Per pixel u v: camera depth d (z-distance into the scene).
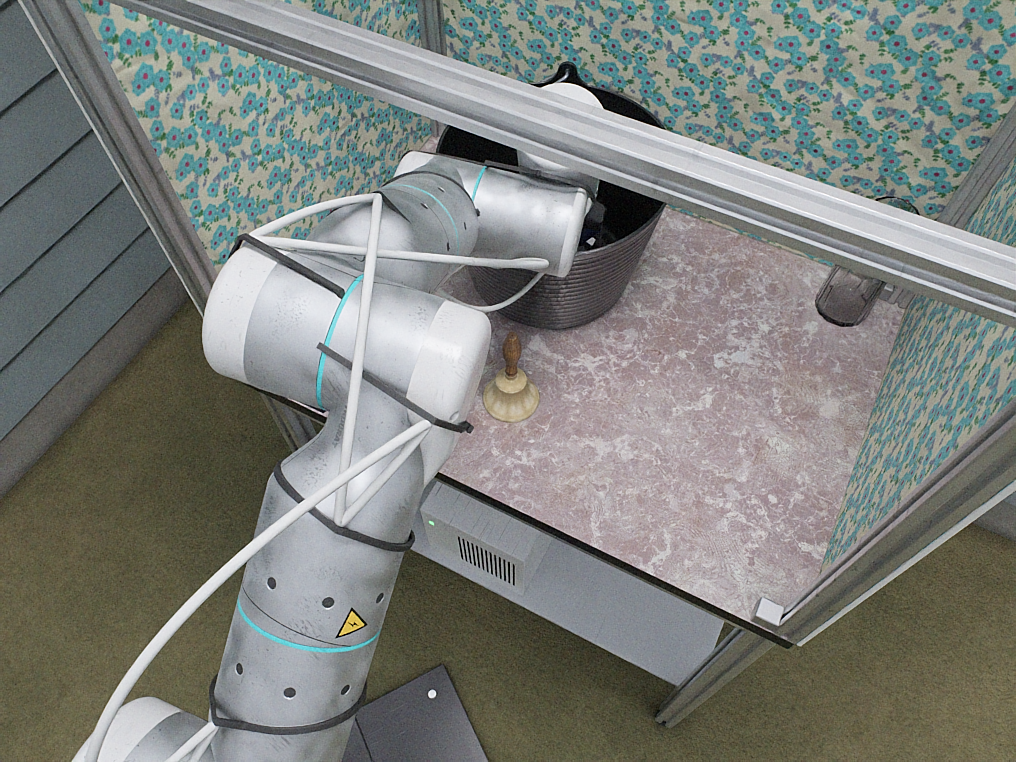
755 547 1.022
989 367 0.697
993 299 0.438
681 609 1.626
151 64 0.799
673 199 0.485
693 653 1.581
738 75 1.070
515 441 1.103
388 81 0.532
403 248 0.605
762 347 1.181
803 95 1.048
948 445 0.714
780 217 0.456
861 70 0.985
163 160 0.865
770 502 1.054
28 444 2.013
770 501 1.055
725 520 1.042
